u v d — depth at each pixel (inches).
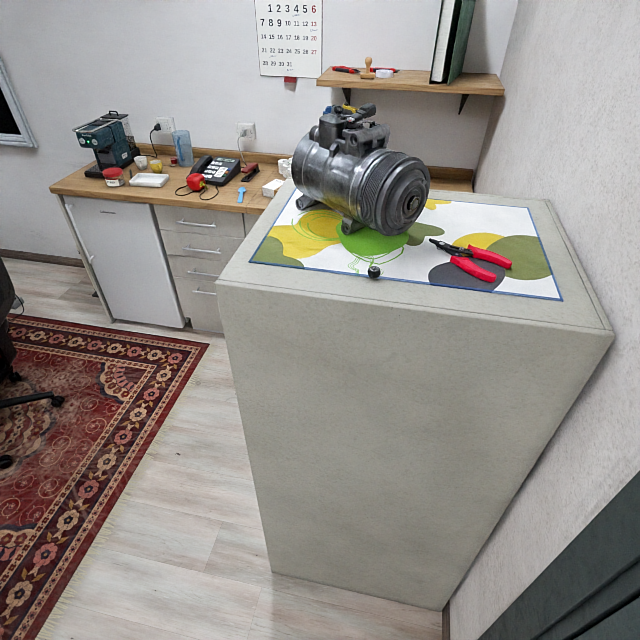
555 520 29.25
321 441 36.52
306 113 82.27
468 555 44.70
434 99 76.18
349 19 71.14
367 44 72.90
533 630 29.66
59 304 108.74
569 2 41.36
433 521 41.53
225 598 58.59
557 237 32.12
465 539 42.56
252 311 28.20
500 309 25.35
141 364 92.33
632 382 22.64
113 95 87.85
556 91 41.54
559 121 39.51
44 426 79.85
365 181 27.23
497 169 63.45
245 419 36.75
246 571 61.21
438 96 75.75
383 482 38.76
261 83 80.44
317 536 49.57
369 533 46.20
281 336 29.16
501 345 25.71
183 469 73.49
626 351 23.59
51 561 61.86
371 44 72.78
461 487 36.63
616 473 22.94
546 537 30.26
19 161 103.23
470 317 24.87
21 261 124.25
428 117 78.28
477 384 28.25
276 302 27.24
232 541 64.38
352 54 74.31
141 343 97.43
